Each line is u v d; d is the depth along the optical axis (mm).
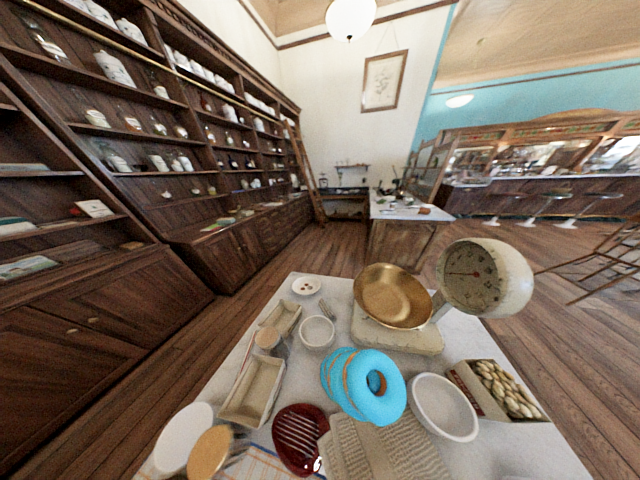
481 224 3087
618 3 2134
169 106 1101
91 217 815
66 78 752
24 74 684
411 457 221
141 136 950
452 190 3162
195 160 1399
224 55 1305
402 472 211
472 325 428
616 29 2567
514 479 218
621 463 622
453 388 269
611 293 1395
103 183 863
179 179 1300
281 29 2142
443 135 4452
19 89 606
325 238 2792
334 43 2132
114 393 897
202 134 1252
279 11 1995
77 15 705
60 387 720
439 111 4189
